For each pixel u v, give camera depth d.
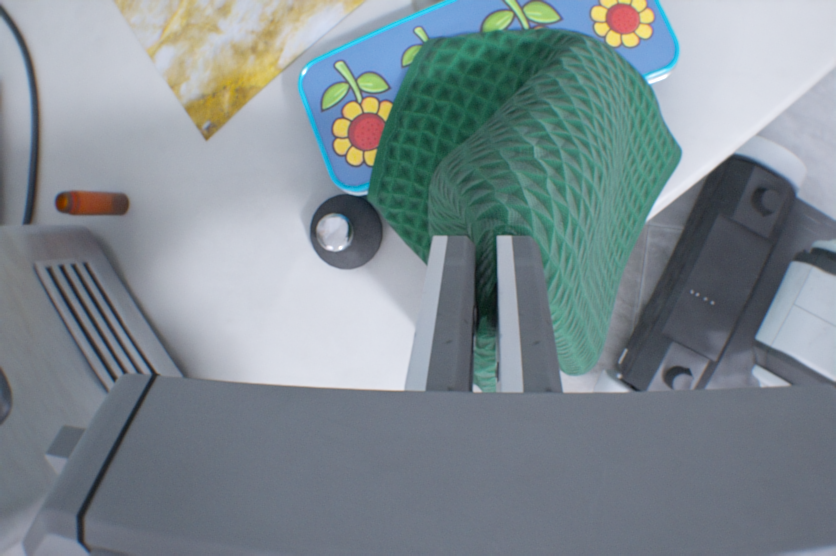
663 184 0.296
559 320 0.170
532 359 0.083
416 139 0.282
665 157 0.287
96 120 0.365
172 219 0.358
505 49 0.263
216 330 0.357
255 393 0.064
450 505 0.051
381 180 0.290
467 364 0.086
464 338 0.091
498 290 0.106
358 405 0.062
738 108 0.289
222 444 0.058
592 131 0.190
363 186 0.294
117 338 0.314
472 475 0.054
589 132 0.187
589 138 0.185
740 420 0.055
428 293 0.102
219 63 0.342
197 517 0.051
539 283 0.104
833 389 0.057
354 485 0.053
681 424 0.056
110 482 0.054
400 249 0.331
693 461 0.052
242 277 0.351
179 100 0.349
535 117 0.183
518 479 0.053
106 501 0.052
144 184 0.360
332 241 0.306
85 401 0.262
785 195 0.880
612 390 1.017
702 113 0.294
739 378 0.959
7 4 0.377
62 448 0.073
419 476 0.054
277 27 0.333
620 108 0.229
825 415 0.054
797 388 0.058
